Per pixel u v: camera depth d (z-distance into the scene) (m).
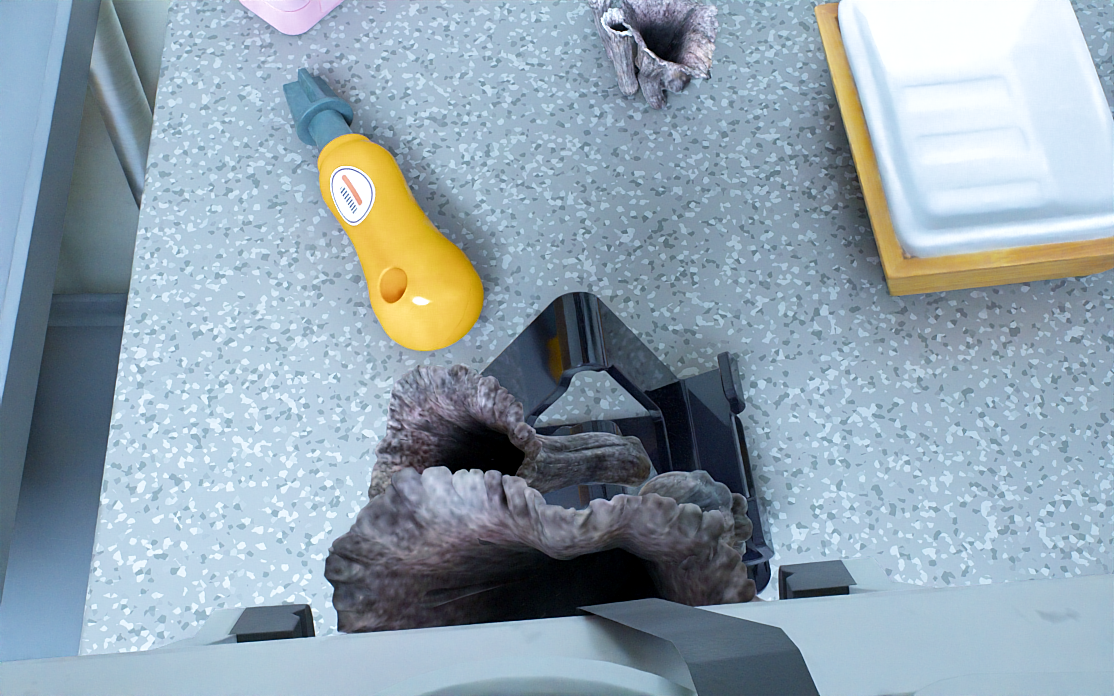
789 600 0.200
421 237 0.572
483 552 0.255
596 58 0.657
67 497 0.998
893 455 0.570
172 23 0.665
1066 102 0.597
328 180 0.600
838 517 0.559
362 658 0.190
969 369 0.587
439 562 0.254
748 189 0.625
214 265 0.608
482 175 0.628
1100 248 0.569
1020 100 0.617
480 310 0.577
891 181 0.568
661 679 0.144
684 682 0.173
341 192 0.596
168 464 0.568
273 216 0.619
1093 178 0.580
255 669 0.189
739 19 0.667
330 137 0.611
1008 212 0.593
